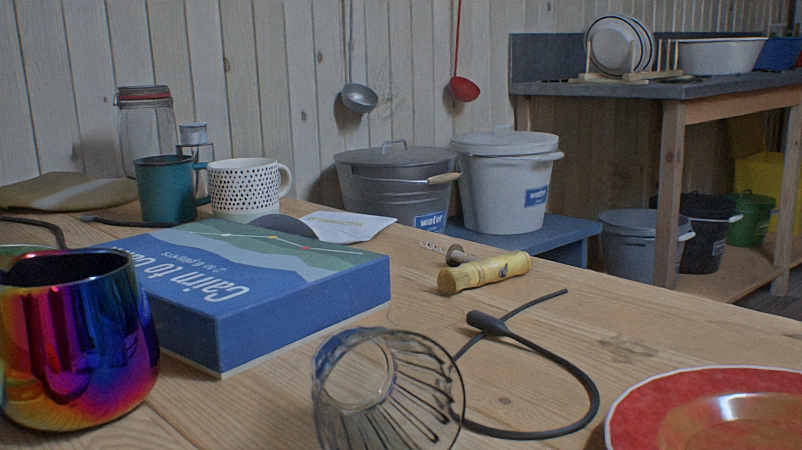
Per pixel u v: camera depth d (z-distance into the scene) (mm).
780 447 391
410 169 1583
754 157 3345
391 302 649
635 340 550
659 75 2096
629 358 518
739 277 2553
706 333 559
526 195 1905
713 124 3336
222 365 497
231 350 501
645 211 2542
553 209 2559
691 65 2415
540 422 433
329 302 573
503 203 1906
